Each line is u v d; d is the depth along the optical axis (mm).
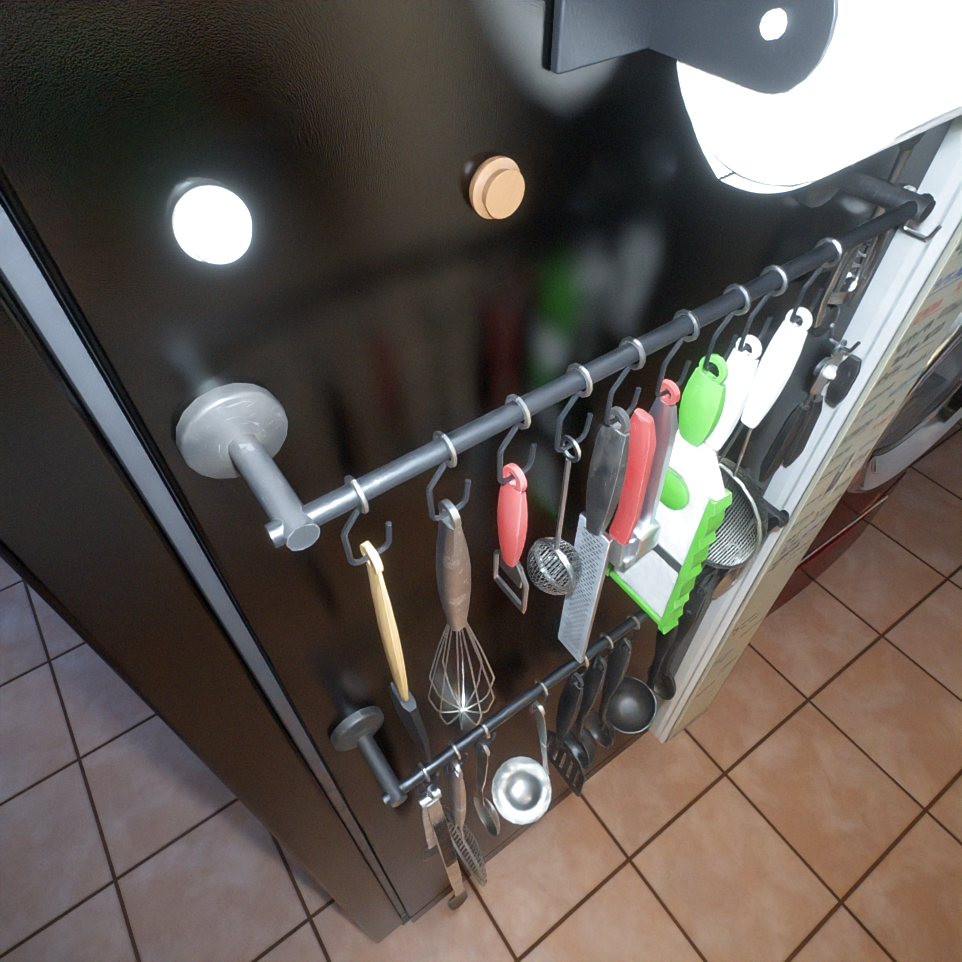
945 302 753
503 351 430
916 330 757
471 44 290
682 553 573
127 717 1764
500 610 686
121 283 267
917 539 2110
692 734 1722
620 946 1437
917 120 276
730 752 1692
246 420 327
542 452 538
